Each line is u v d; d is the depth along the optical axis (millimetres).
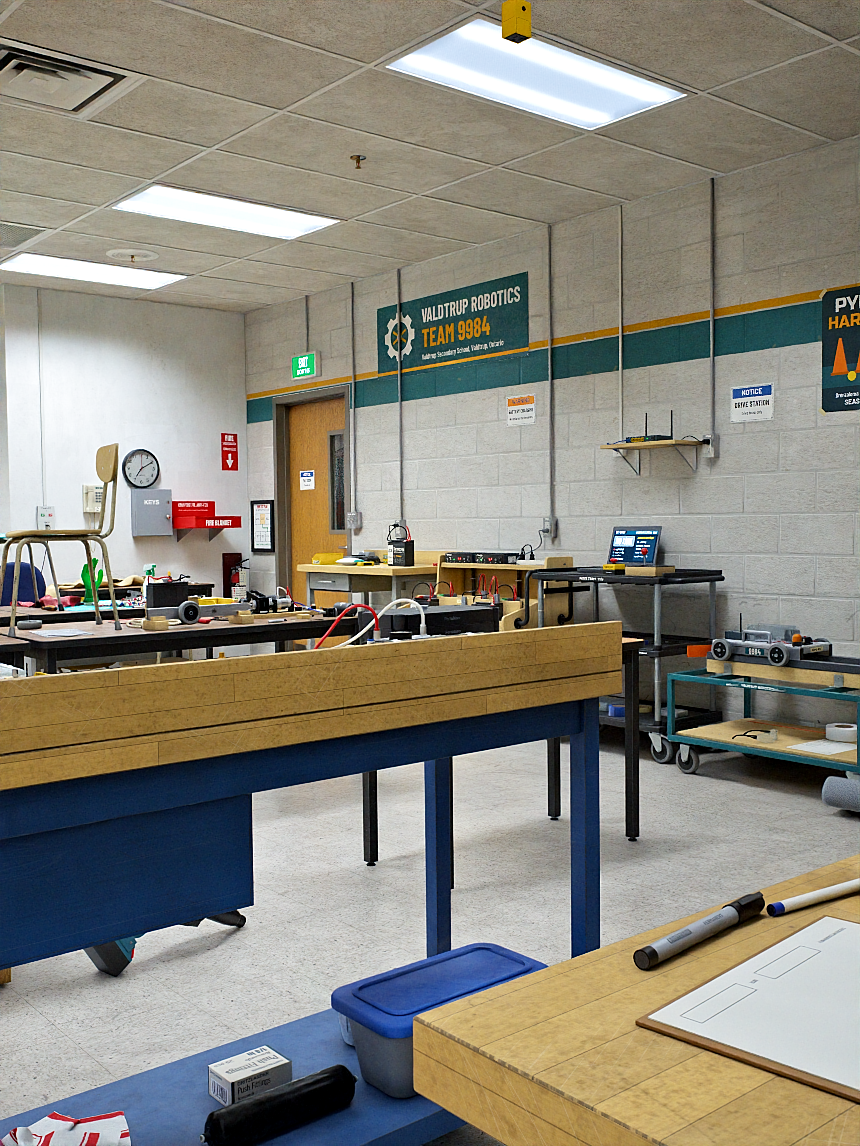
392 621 4011
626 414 6299
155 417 8882
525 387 6895
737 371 5736
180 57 4234
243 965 3059
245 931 3314
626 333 6279
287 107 4741
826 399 5361
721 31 4062
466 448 7327
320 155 5376
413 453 7743
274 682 1632
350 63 4307
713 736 5194
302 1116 1845
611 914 3422
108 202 6099
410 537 7238
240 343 9343
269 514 9160
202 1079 2018
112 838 1556
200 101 4678
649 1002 653
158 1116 1893
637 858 3986
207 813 1647
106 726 1472
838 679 4827
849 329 5257
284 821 4538
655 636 5498
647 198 6130
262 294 8604
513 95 4645
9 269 7654
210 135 5087
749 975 681
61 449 8412
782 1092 549
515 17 2010
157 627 4772
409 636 2018
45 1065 2503
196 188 5872
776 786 5034
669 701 5304
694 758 5261
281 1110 1821
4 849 1462
